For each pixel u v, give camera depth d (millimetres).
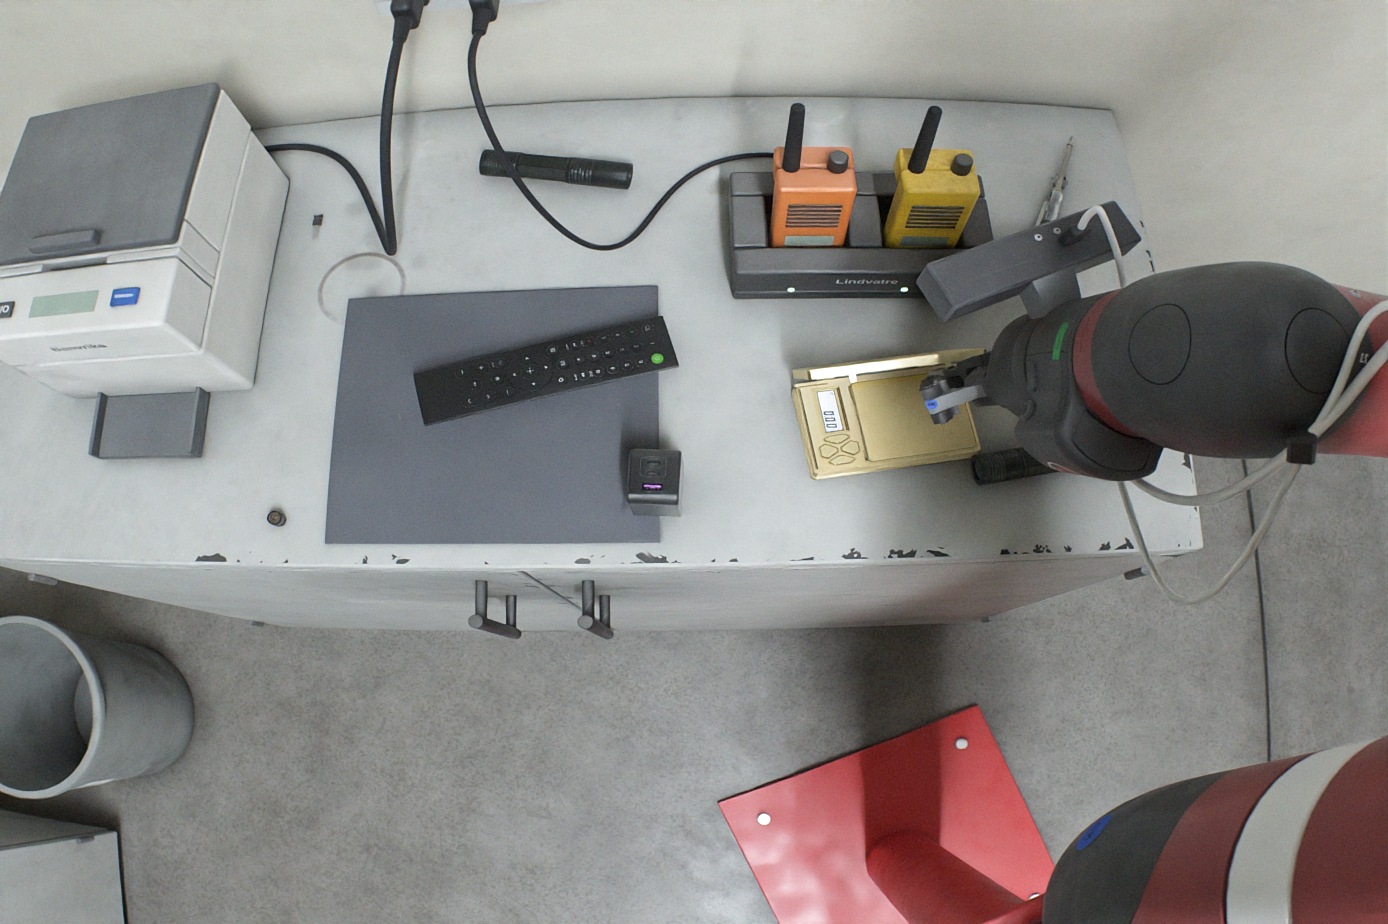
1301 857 222
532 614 1119
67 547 717
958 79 792
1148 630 1465
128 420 735
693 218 787
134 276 608
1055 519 712
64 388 717
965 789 1393
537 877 1377
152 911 1349
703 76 795
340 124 825
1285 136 835
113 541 718
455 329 759
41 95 721
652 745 1434
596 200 793
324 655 1477
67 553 716
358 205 798
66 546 718
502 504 719
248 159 712
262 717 1448
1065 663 1455
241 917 1351
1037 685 1447
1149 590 1484
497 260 779
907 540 710
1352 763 235
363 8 675
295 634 1487
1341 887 201
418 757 1431
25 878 1064
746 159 803
